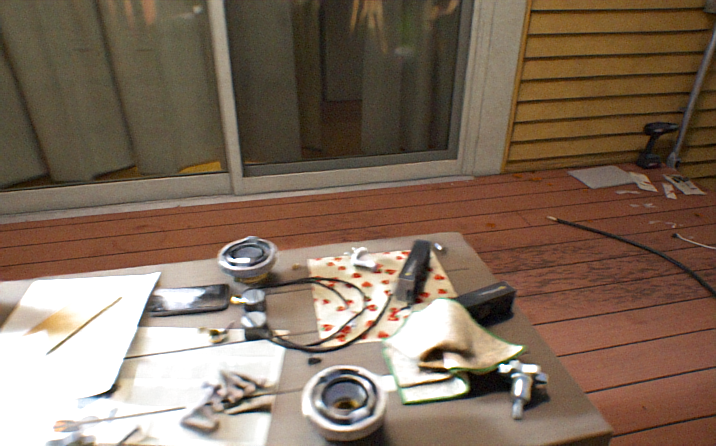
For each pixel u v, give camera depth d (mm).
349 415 592
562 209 2340
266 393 693
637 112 2681
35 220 2236
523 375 674
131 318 817
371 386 646
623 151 2801
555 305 1746
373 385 646
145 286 893
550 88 2515
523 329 806
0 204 2234
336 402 636
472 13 2258
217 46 2093
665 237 2131
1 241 2086
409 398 682
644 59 2552
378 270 940
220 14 2038
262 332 761
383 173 2534
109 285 899
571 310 1724
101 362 738
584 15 2375
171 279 916
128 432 637
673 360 1522
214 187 2411
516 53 2372
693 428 1313
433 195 2460
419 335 757
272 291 887
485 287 824
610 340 1598
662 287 1834
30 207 2269
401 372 708
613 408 1370
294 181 2453
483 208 2346
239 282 909
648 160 2712
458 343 712
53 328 795
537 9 2303
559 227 2200
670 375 1472
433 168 2582
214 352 759
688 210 2337
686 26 2502
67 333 786
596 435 639
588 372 1483
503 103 2480
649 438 1287
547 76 2473
